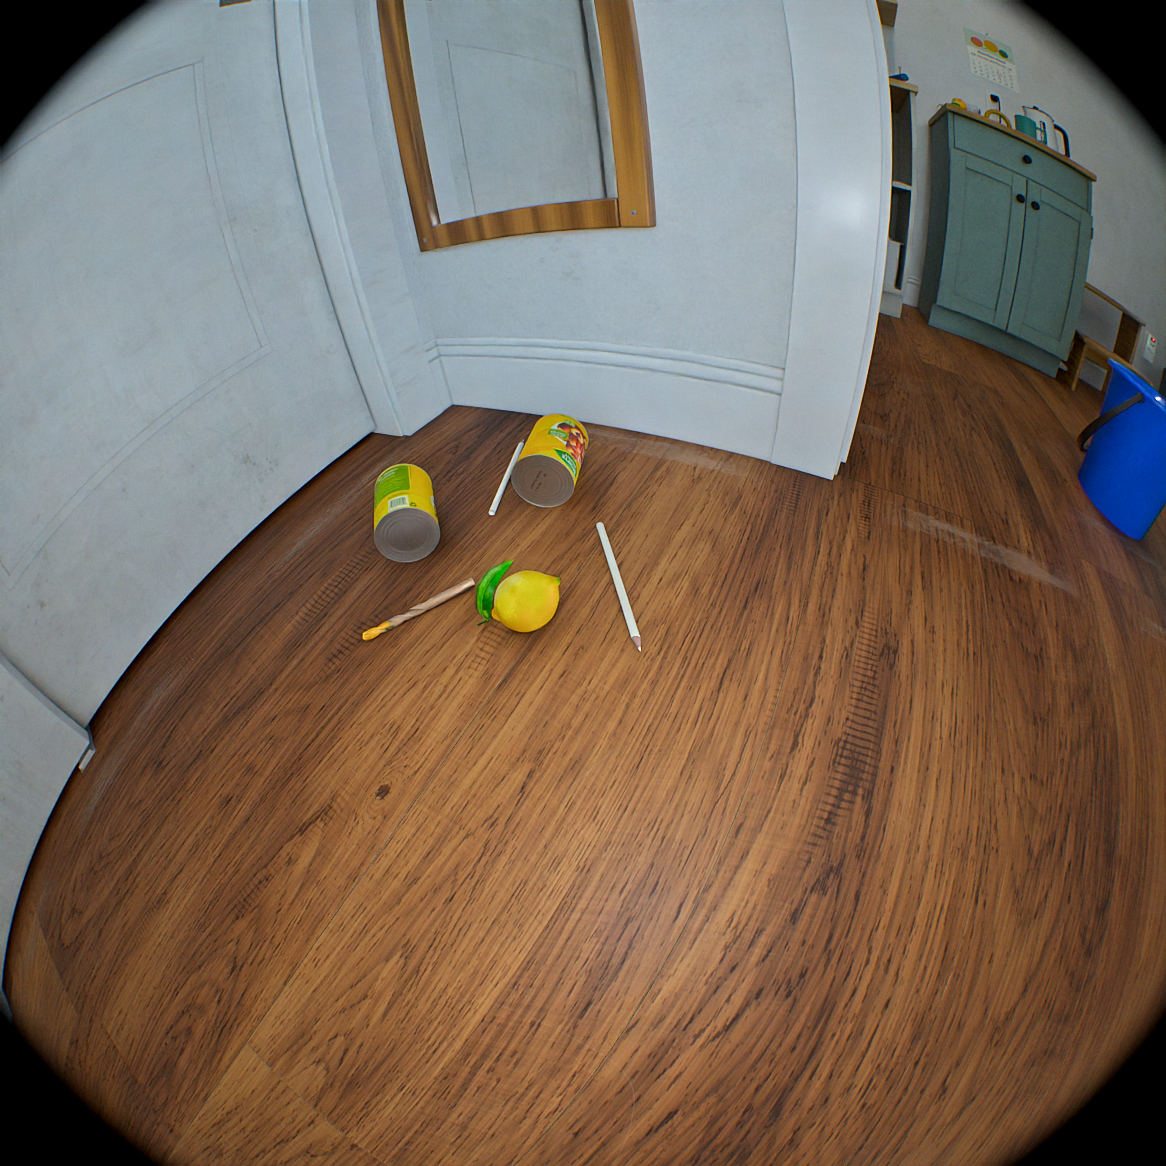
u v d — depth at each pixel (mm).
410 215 540
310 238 476
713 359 523
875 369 805
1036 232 591
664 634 409
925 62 450
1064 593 362
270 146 322
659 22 209
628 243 462
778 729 333
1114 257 482
